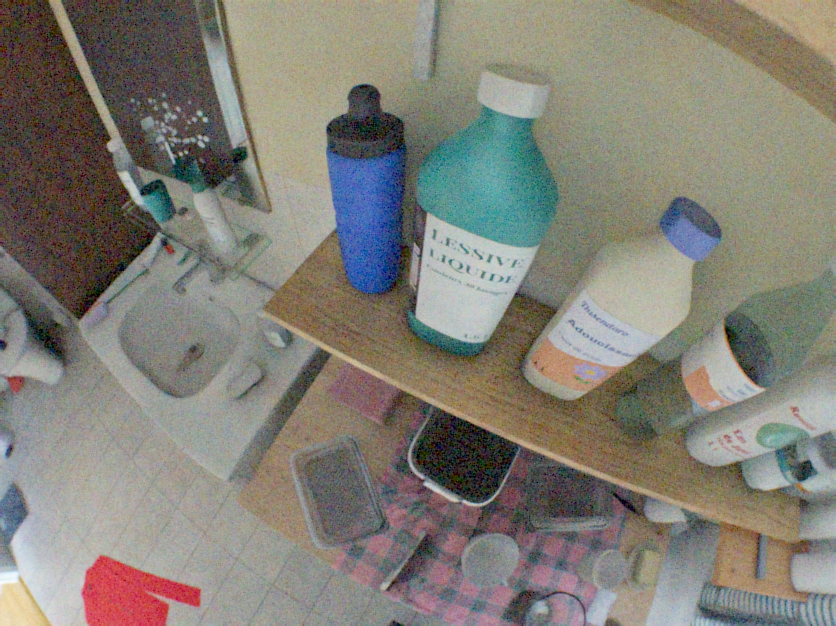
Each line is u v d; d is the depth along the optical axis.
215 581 0.987
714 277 0.258
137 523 1.049
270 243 0.623
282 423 0.735
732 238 0.219
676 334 0.339
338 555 0.505
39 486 0.984
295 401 0.761
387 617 0.999
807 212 0.152
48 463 1.071
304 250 0.608
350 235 0.320
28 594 0.646
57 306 1.551
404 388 0.354
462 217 0.212
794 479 0.205
